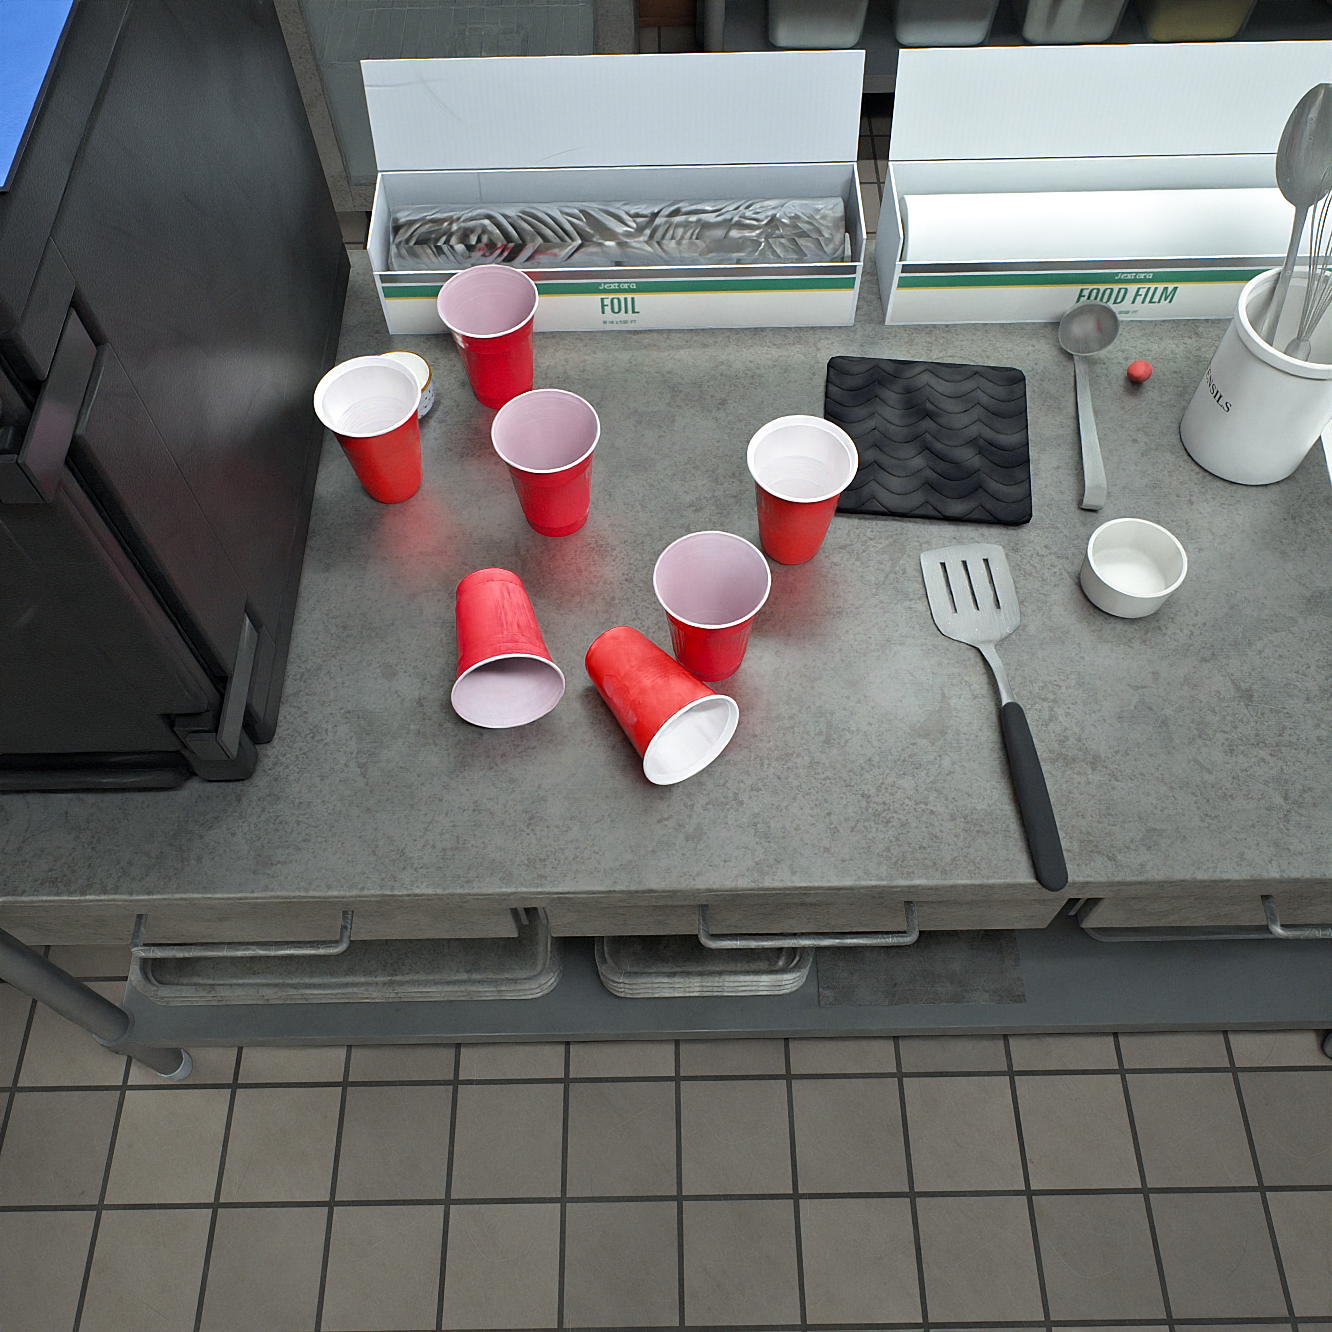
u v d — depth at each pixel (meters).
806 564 1.148
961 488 1.175
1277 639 1.101
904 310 1.281
